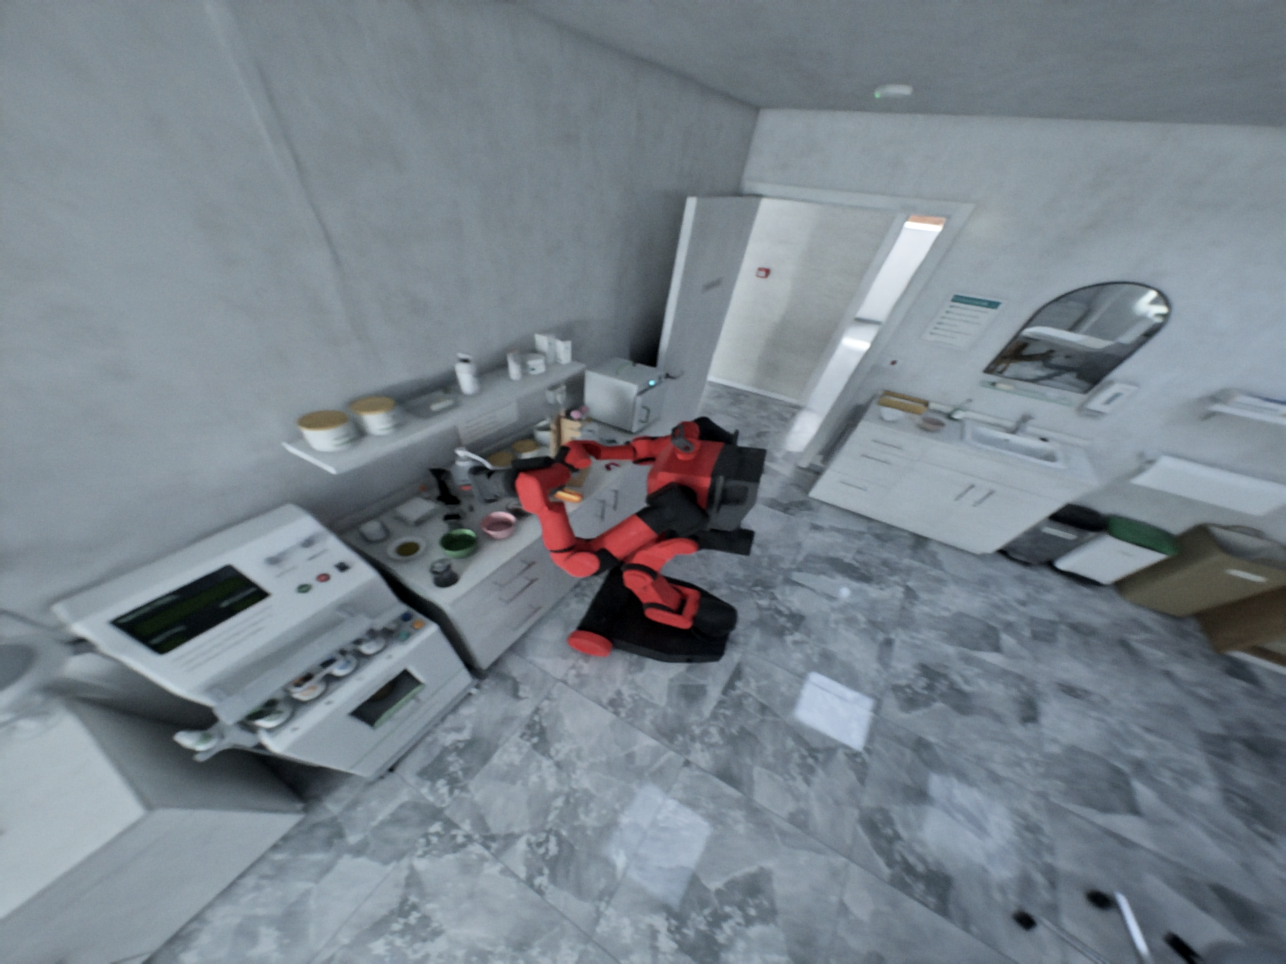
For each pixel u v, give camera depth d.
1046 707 1.898
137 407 0.839
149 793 0.879
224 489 1.046
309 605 1.042
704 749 1.653
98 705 1.064
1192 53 0.891
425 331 1.260
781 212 3.301
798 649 2.038
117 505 0.894
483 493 1.023
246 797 1.166
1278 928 1.359
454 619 1.339
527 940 1.214
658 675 1.880
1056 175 1.769
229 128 0.743
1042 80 1.184
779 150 2.160
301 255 0.922
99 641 0.817
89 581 0.925
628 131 1.485
